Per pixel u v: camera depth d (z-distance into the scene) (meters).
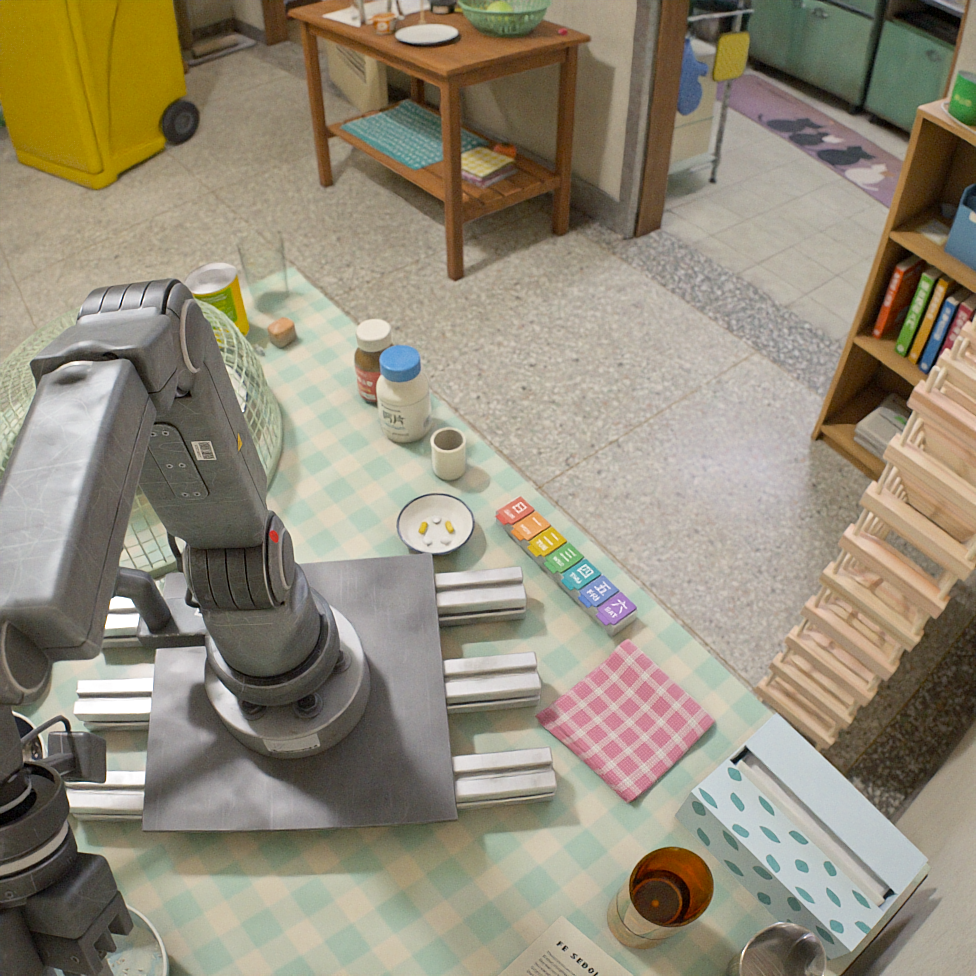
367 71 3.008
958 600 1.702
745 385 2.169
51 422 0.301
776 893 0.604
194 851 0.676
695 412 2.100
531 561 0.888
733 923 0.628
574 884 0.661
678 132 2.661
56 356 0.324
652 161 2.424
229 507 0.495
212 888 0.654
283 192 2.880
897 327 1.786
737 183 2.927
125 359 0.321
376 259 2.561
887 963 0.574
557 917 0.642
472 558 0.892
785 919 0.612
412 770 0.688
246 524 0.512
